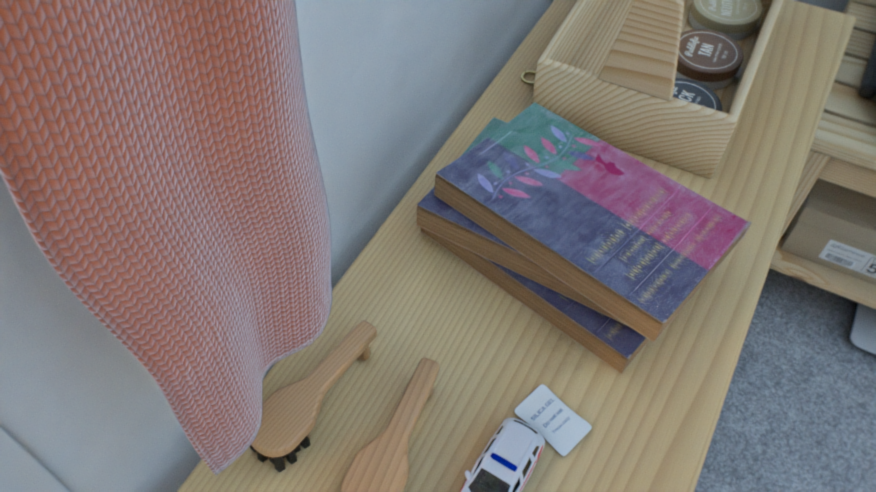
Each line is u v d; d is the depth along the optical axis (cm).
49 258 25.4
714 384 58.4
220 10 27.0
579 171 62.8
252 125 31.3
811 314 143.3
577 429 55.6
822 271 132.7
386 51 62.1
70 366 42.4
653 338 54.2
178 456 57.7
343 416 56.4
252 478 53.5
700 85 75.4
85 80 23.1
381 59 61.9
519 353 59.9
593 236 57.9
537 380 58.4
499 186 60.9
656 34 63.4
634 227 58.9
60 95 22.6
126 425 49.7
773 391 133.2
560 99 73.2
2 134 21.6
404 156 74.9
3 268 35.5
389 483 49.9
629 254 56.9
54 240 25.1
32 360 39.6
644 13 62.5
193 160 29.9
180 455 57.9
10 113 21.4
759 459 125.5
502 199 59.8
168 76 26.8
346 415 56.5
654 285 55.0
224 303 36.0
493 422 56.2
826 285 131.3
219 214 33.3
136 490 54.1
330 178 62.1
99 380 45.2
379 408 56.9
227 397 38.7
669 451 55.0
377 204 73.5
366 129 64.5
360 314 62.0
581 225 58.6
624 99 69.7
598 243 57.4
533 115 67.4
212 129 29.9
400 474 50.3
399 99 68.3
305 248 40.7
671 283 55.3
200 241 32.4
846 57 118.1
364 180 68.4
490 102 78.4
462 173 61.5
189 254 31.7
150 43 25.4
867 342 136.9
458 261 65.5
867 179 108.6
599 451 54.9
